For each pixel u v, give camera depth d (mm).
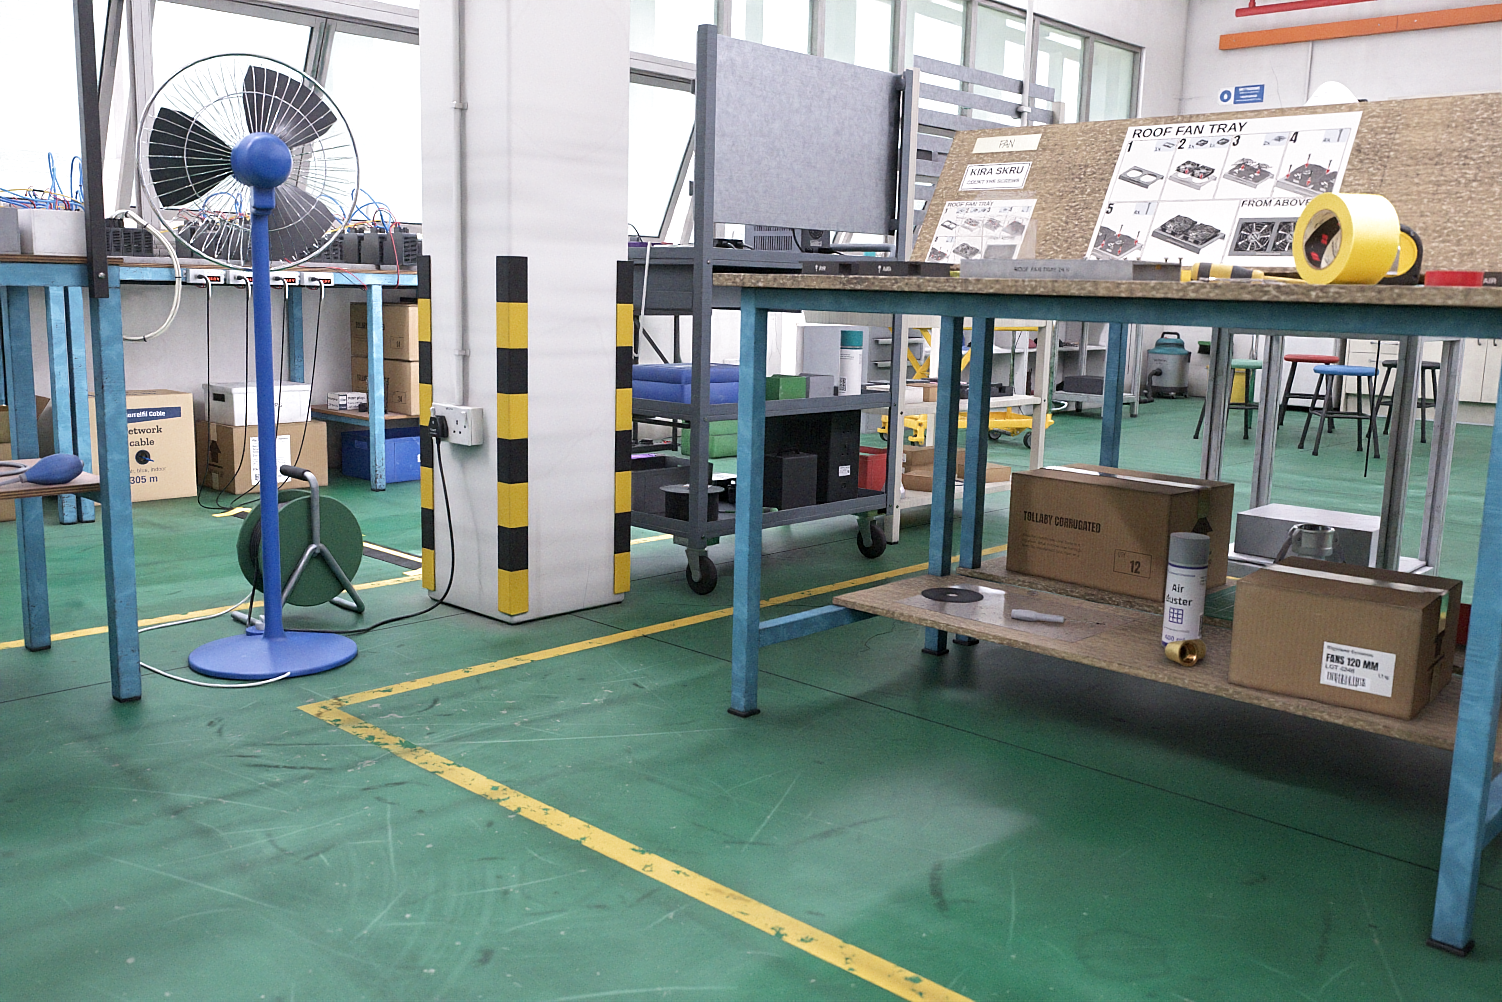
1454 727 1899
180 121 2471
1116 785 2113
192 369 4873
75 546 3715
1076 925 1641
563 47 2868
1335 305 1612
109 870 1722
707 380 3205
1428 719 1932
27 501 2643
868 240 9999
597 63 2941
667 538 4056
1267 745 2321
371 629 2927
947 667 2750
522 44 2790
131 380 4717
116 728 2254
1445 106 2087
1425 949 1604
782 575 3582
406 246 4742
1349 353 9053
